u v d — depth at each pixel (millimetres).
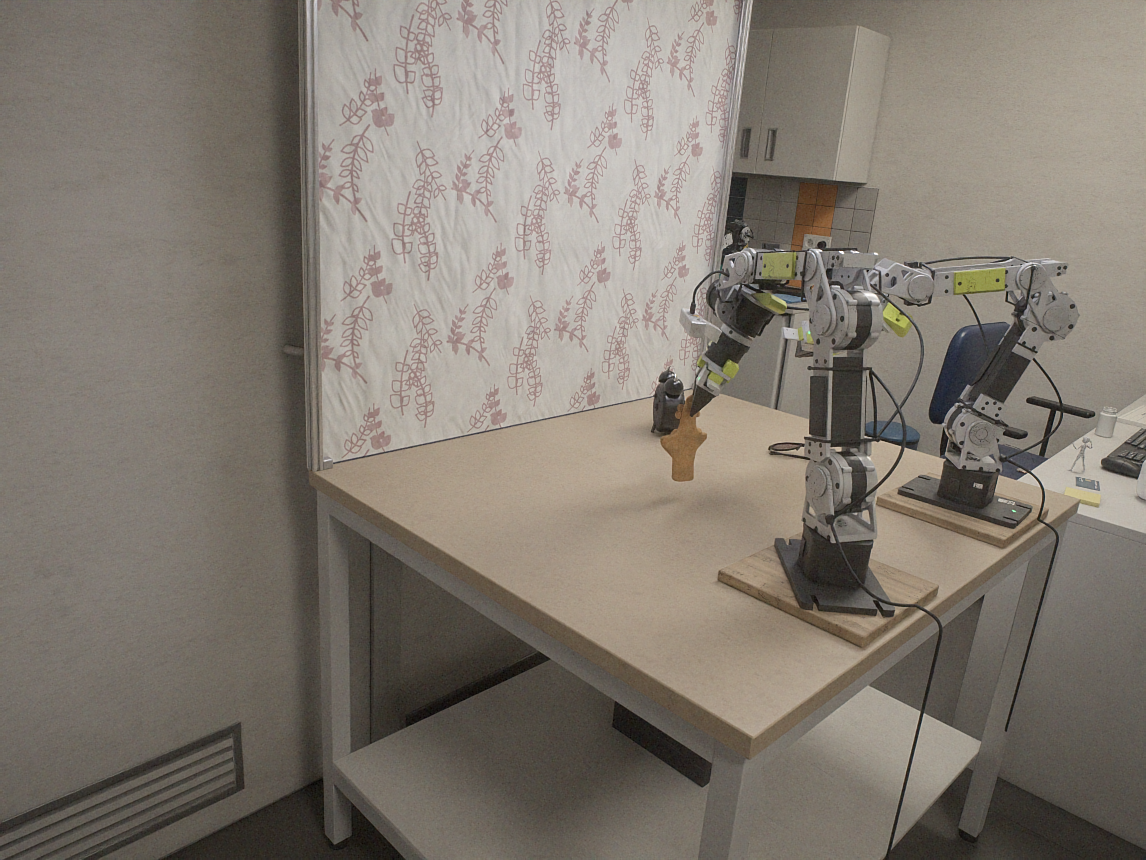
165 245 1416
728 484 1630
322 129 1392
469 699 1931
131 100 1321
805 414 3941
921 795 1731
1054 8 3265
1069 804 2045
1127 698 1917
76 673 1494
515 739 1810
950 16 3529
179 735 1675
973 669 2156
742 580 1212
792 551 1294
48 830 1530
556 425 1909
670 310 2159
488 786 1668
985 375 1517
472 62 1557
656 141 1957
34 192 1259
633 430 1916
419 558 1340
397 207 1529
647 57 1865
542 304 1843
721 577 1237
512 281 1766
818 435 1196
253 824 1830
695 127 2039
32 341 1309
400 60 1456
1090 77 3223
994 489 1562
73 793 1543
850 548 1179
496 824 1574
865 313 1149
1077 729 2004
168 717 1648
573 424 1926
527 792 1660
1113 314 3307
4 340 1281
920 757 1848
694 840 1572
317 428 1518
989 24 3433
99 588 1485
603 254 1934
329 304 1486
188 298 1466
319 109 1379
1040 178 3403
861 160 3800
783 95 3757
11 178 1233
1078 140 3288
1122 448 2412
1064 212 3364
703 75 2010
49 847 1539
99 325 1374
